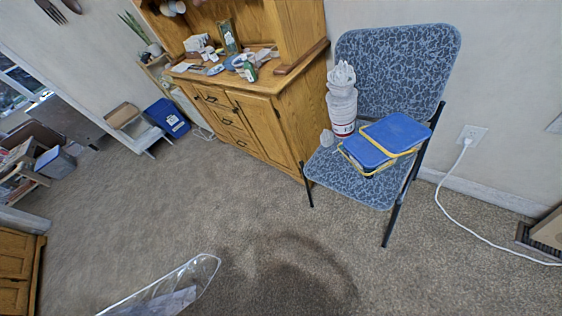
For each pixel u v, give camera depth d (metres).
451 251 0.856
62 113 2.462
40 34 1.538
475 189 0.929
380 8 0.653
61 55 1.666
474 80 0.631
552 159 0.643
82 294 1.332
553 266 0.718
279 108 0.805
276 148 1.125
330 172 0.807
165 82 2.288
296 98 0.854
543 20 0.451
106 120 1.870
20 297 1.299
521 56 0.520
